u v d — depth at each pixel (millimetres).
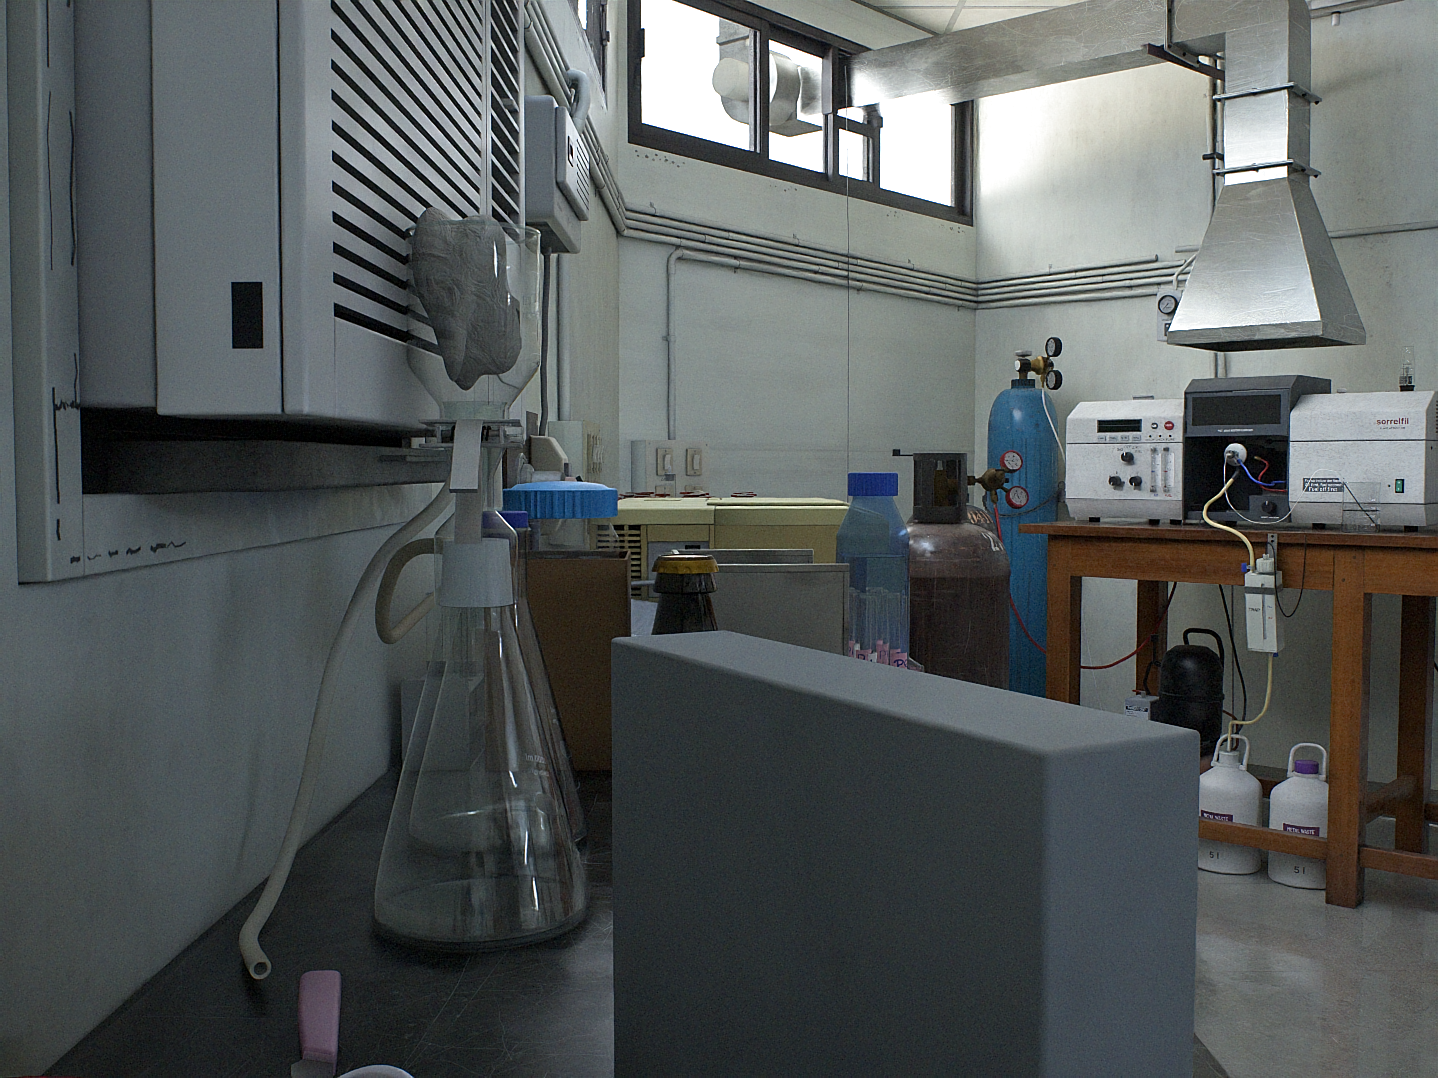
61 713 631
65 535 607
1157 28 3716
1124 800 348
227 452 674
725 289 3967
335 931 796
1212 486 3744
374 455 872
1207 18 3623
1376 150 4036
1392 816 4068
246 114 611
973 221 4957
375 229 735
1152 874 354
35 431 590
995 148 4896
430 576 1403
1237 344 3877
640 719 537
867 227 4471
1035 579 4519
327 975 690
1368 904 3259
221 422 839
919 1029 383
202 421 819
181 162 612
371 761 1174
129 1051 629
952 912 369
